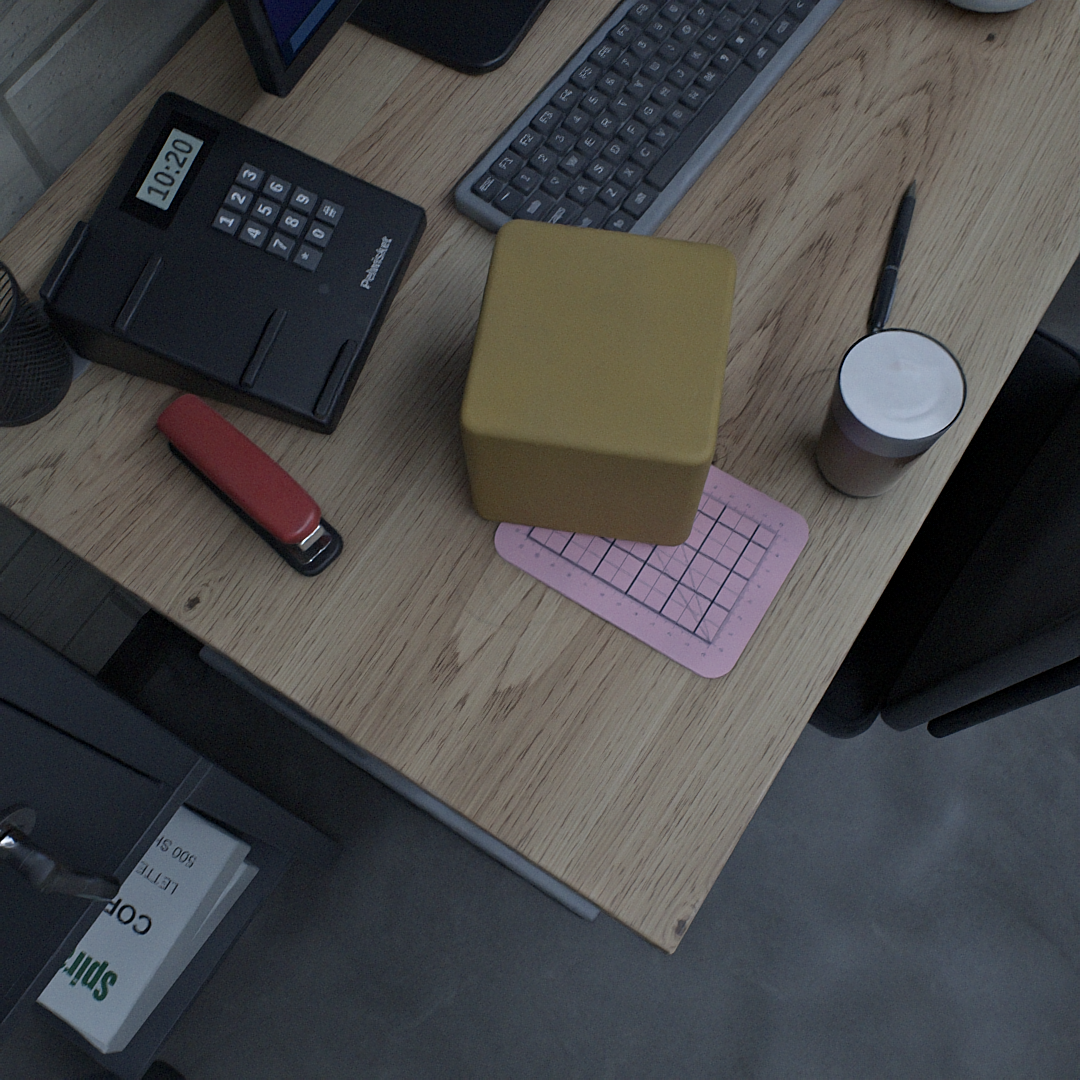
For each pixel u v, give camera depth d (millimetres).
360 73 940
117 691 1402
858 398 702
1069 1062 1357
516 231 716
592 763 747
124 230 810
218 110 929
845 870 1435
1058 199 889
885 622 1066
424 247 882
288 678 769
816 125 916
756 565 788
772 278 868
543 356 686
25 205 923
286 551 791
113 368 850
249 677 1441
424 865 1444
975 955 1399
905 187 895
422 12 945
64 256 783
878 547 794
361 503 811
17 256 885
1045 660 739
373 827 1461
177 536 804
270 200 842
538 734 753
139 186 820
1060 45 939
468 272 874
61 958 840
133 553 800
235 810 1005
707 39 919
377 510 809
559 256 710
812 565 790
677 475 680
